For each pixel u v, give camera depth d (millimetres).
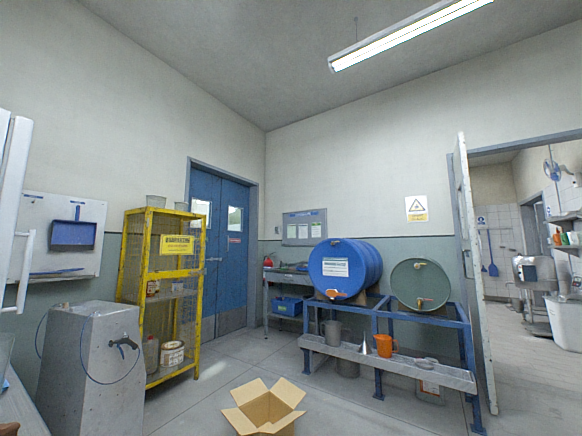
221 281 3042
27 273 920
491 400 1580
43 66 1640
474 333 1987
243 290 3376
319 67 2498
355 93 2915
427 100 2571
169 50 2286
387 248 2616
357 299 2030
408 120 2657
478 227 5352
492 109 2238
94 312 1136
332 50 2285
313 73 2584
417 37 2144
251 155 3545
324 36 2135
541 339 2898
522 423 1501
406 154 2625
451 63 2444
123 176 2018
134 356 1280
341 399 1740
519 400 1730
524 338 2931
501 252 5079
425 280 1685
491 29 2066
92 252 1777
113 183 1950
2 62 1478
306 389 1864
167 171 2367
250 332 3142
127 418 1228
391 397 1764
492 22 2002
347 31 2086
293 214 3366
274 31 2086
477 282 1696
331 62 2019
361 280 1929
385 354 1656
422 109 2588
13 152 891
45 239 1566
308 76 2629
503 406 1663
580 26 1972
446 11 1548
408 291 1737
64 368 1150
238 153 3299
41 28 1646
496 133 2199
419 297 1693
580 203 2949
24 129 920
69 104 1745
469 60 2394
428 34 2114
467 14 1934
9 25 1516
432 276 1664
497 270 5028
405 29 1683
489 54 2305
